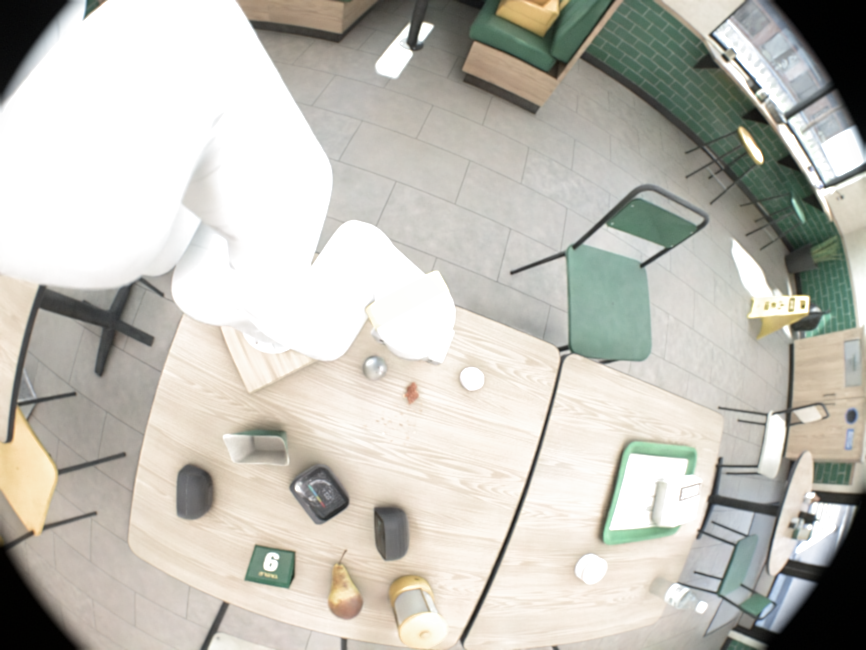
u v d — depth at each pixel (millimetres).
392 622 512
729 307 1961
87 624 683
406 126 1585
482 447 619
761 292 2178
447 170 1580
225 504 499
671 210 1955
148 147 64
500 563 581
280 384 564
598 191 1790
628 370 1607
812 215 1959
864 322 1412
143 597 879
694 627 1437
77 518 769
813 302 2042
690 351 1756
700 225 860
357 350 604
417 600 461
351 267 297
